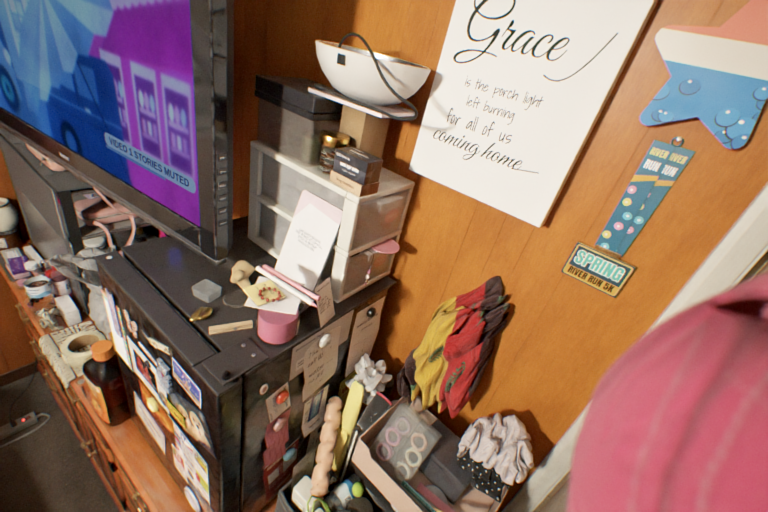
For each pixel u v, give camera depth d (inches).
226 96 23.23
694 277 21.43
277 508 33.79
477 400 34.70
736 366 2.82
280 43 36.39
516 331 30.02
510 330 30.33
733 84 17.77
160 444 34.97
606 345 26.02
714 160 19.73
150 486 35.94
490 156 25.36
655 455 2.88
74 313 49.14
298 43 34.98
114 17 24.84
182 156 26.42
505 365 31.64
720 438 2.55
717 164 19.70
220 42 21.37
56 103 33.45
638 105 20.98
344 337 31.66
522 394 31.47
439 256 32.43
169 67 23.75
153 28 23.23
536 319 28.65
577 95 21.34
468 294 31.23
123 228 49.44
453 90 25.65
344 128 27.65
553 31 21.19
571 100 21.59
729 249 20.06
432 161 28.14
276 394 27.07
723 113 18.27
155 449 37.33
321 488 31.11
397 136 31.37
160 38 23.22
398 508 28.72
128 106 27.70
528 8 21.62
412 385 33.45
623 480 3.05
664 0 19.07
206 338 25.19
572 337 27.34
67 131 34.28
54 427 67.32
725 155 19.41
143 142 28.38
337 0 30.97
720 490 2.37
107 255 29.72
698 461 2.58
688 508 2.49
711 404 2.74
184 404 26.22
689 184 20.65
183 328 25.06
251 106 42.04
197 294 27.84
